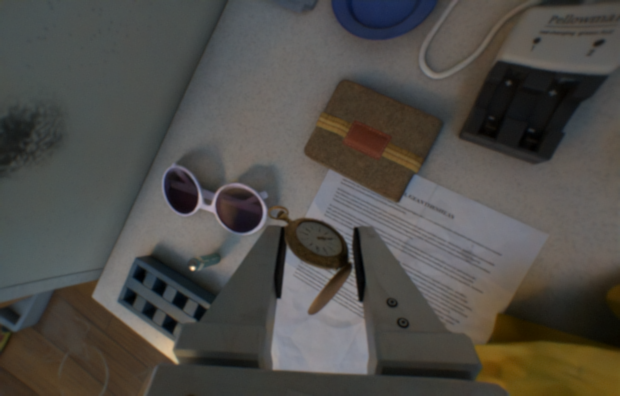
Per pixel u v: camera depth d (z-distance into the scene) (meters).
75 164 0.322
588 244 0.286
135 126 0.367
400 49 0.338
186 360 0.104
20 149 0.271
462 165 0.316
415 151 0.310
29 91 0.258
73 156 0.316
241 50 0.390
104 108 0.321
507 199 0.303
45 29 0.250
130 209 0.424
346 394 0.084
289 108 0.369
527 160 0.292
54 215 0.327
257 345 0.102
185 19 0.358
